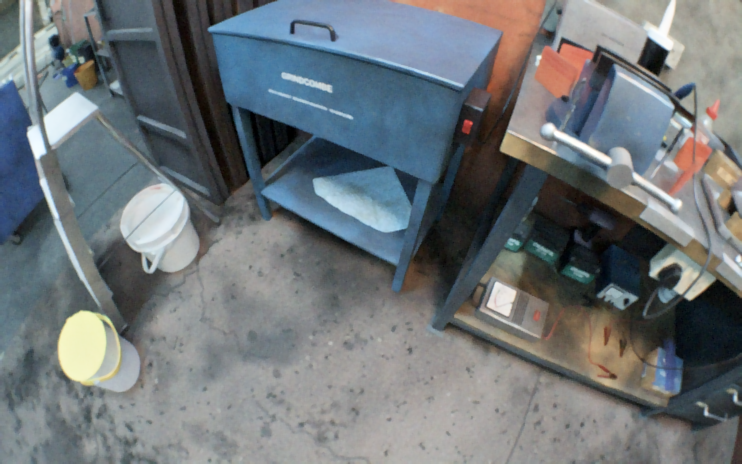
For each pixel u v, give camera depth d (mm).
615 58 282
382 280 1255
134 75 1062
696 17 391
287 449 826
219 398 913
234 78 833
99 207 1415
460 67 572
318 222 1180
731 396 387
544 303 940
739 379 350
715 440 516
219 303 1149
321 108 747
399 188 1300
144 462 692
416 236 914
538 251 1105
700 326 717
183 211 1116
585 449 763
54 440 598
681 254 350
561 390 942
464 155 1317
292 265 1279
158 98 1095
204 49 973
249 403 917
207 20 911
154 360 962
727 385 400
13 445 449
